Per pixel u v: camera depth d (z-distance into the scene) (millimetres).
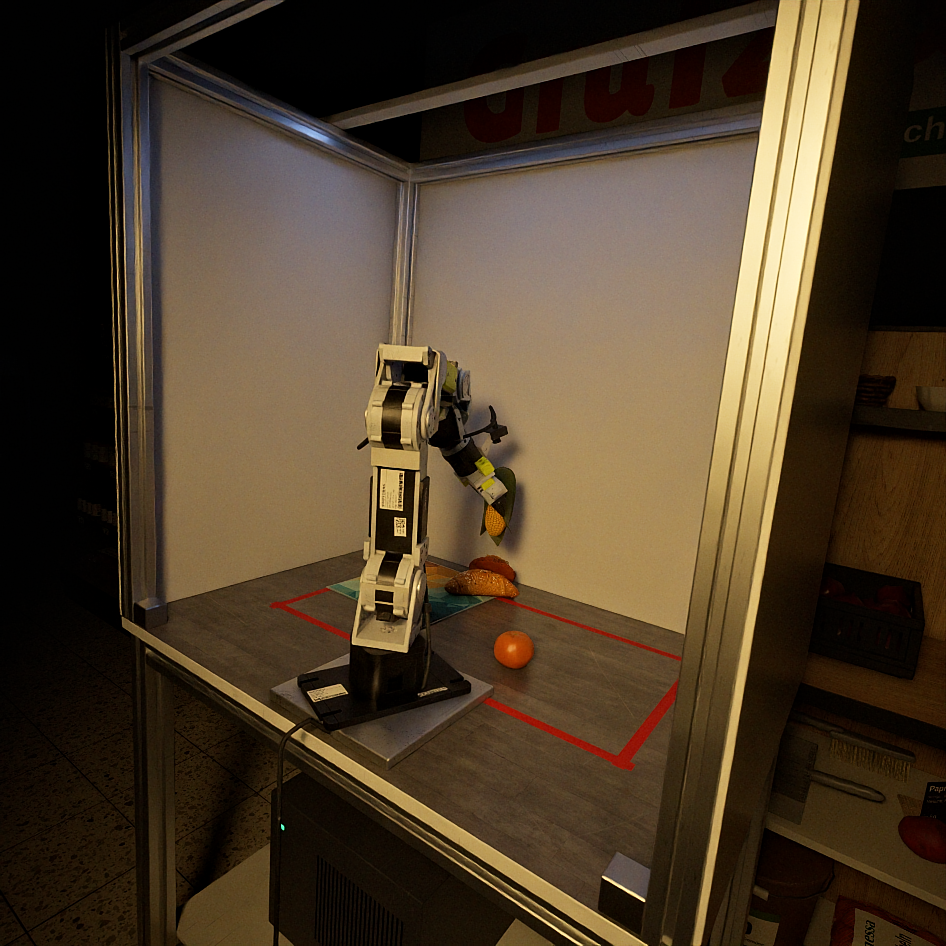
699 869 462
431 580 1289
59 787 1799
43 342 8667
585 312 1170
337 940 1046
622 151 1083
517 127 1812
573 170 1157
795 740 1362
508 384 1289
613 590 1191
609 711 837
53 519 4435
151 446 971
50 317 8669
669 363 1084
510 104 1819
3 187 6053
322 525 1352
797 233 384
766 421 405
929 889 1022
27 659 2495
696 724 462
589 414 1185
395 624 829
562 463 1230
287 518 1268
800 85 383
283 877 1127
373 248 1342
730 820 492
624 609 1181
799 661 860
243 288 1101
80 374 9086
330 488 1353
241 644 948
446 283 1360
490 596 1219
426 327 1406
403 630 812
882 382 1196
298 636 990
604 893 516
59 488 5358
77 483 5594
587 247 1155
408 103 1037
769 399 402
